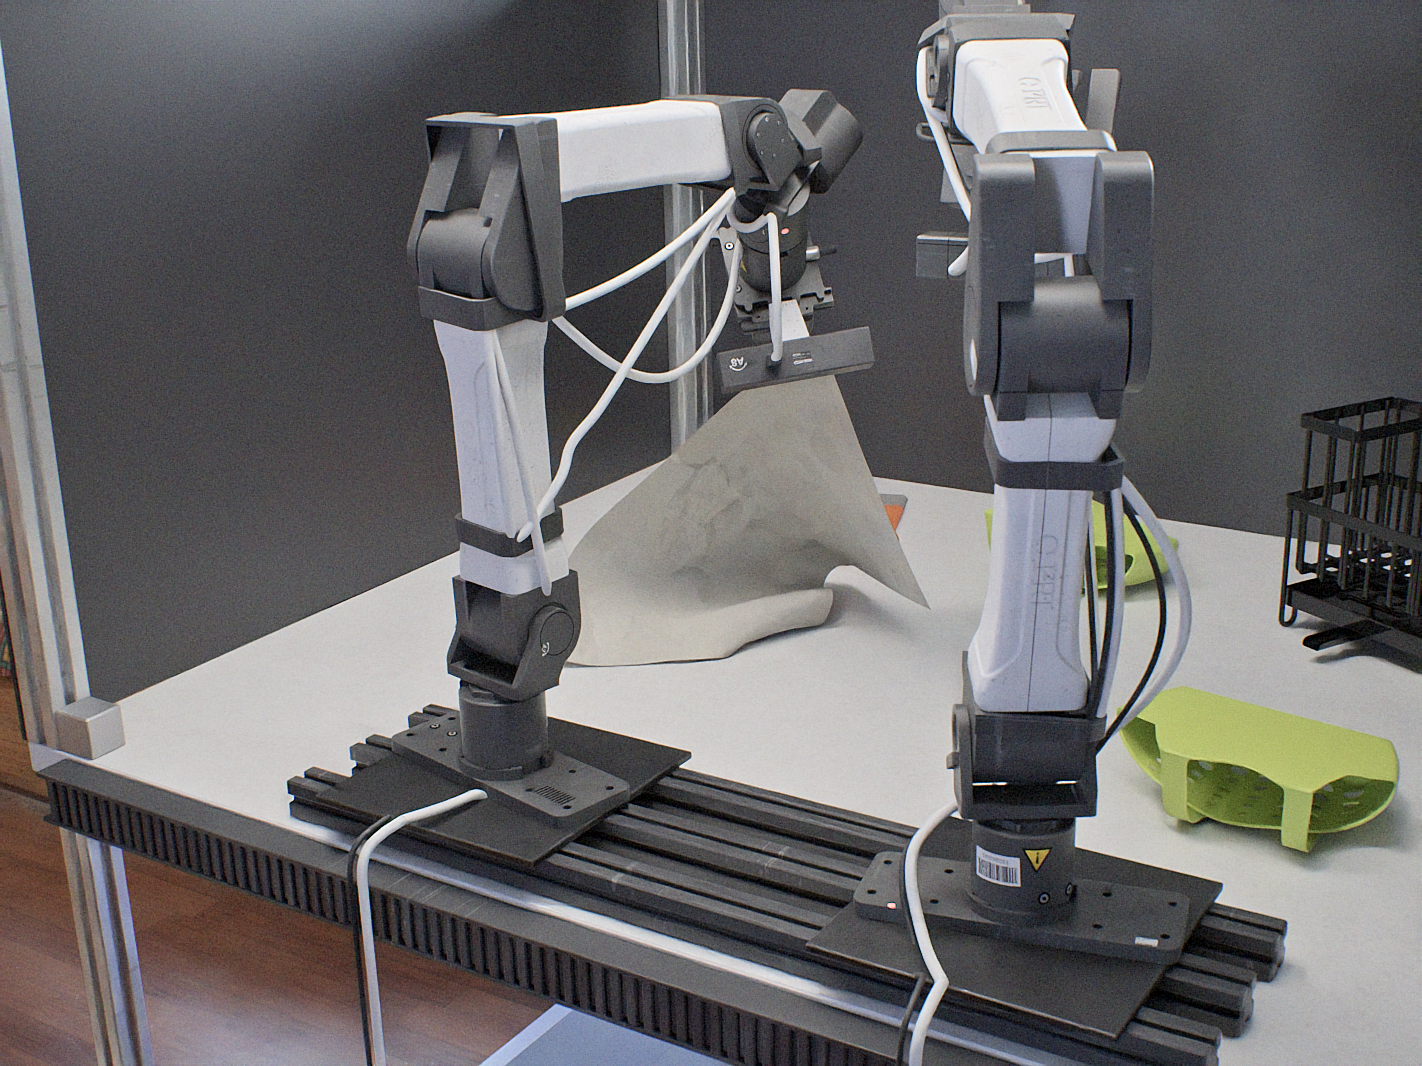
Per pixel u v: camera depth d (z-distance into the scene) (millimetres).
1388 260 1759
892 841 1213
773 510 1715
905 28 1963
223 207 1566
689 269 1290
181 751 1447
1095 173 930
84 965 1540
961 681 1549
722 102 1289
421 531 1861
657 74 2098
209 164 1545
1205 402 1901
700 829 1236
